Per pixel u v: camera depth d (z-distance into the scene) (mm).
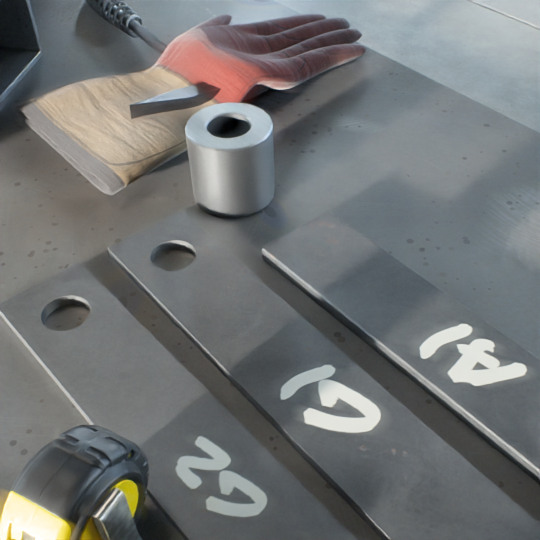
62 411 413
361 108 616
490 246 493
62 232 520
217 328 441
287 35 662
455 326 433
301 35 667
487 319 449
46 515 301
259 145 488
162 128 563
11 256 505
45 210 538
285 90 640
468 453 385
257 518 355
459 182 542
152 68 630
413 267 482
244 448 383
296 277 467
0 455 395
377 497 361
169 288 466
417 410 405
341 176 553
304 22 689
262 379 413
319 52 636
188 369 431
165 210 533
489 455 384
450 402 398
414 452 377
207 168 497
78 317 463
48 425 407
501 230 504
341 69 661
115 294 476
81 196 548
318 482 376
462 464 371
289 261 476
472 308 455
